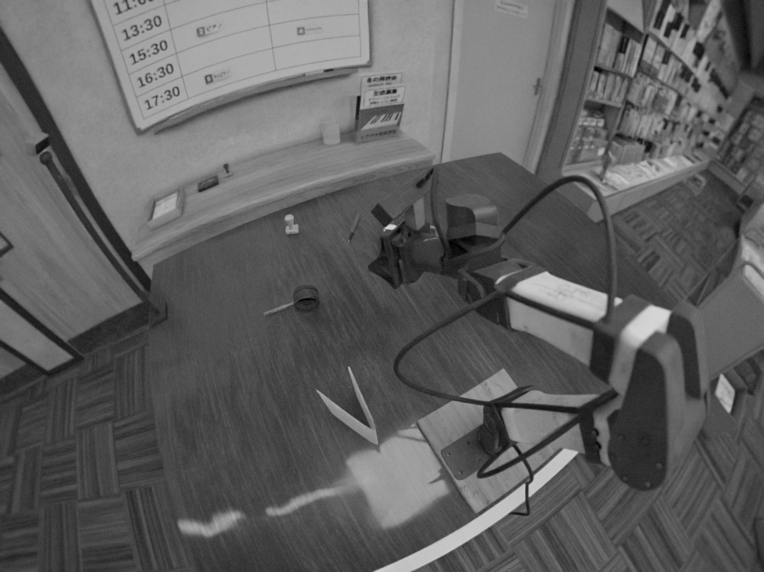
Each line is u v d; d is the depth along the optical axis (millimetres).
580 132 1807
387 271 477
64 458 903
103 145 749
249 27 742
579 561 723
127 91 662
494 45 1259
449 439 477
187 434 479
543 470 435
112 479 919
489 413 389
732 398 875
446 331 634
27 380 1112
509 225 320
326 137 1268
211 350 606
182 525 353
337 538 377
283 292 708
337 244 809
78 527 678
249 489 424
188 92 823
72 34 381
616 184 1960
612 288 167
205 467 440
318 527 389
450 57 1190
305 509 410
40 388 1153
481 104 1584
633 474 133
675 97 1805
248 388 554
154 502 904
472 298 349
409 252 432
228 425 501
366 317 661
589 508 886
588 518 855
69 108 546
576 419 208
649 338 133
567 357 578
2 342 831
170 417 497
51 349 1143
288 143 1243
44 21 296
